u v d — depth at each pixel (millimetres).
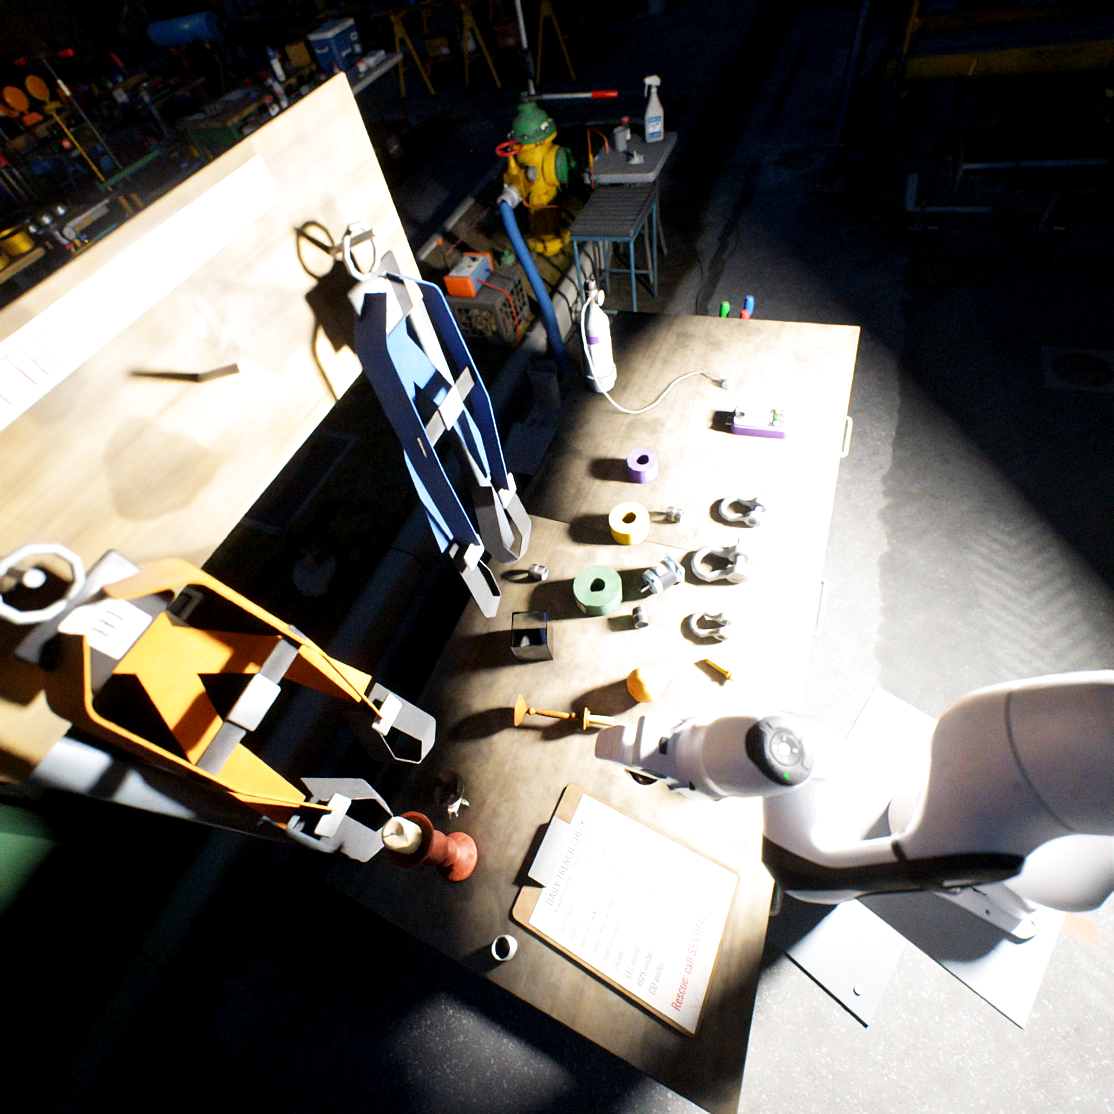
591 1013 821
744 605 1147
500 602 1265
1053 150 4575
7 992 1585
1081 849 532
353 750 2027
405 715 925
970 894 824
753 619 1126
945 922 819
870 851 504
